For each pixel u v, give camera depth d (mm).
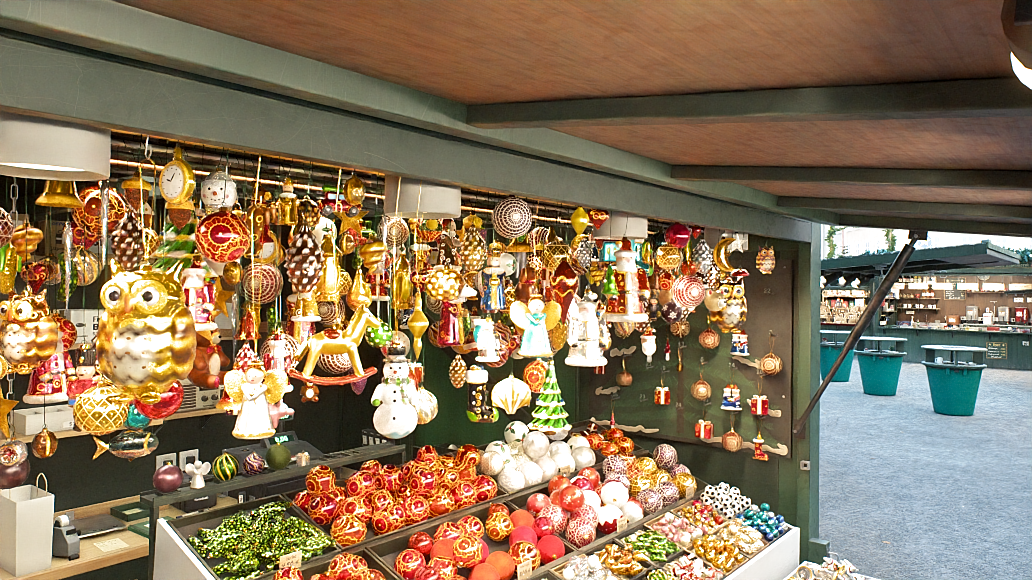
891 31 482
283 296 3616
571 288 1338
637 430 2727
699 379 2576
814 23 481
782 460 2399
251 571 1408
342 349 954
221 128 774
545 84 755
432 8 531
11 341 878
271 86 729
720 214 1760
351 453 1955
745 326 2473
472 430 3303
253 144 803
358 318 965
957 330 18010
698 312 2582
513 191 1152
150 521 1512
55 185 915
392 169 958
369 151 928
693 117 726
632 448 2504
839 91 637
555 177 1238
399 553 1664
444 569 1548
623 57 616
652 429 2688
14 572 2337
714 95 711
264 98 813
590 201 1321
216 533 1472
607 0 476
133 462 3063
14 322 884
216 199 985
